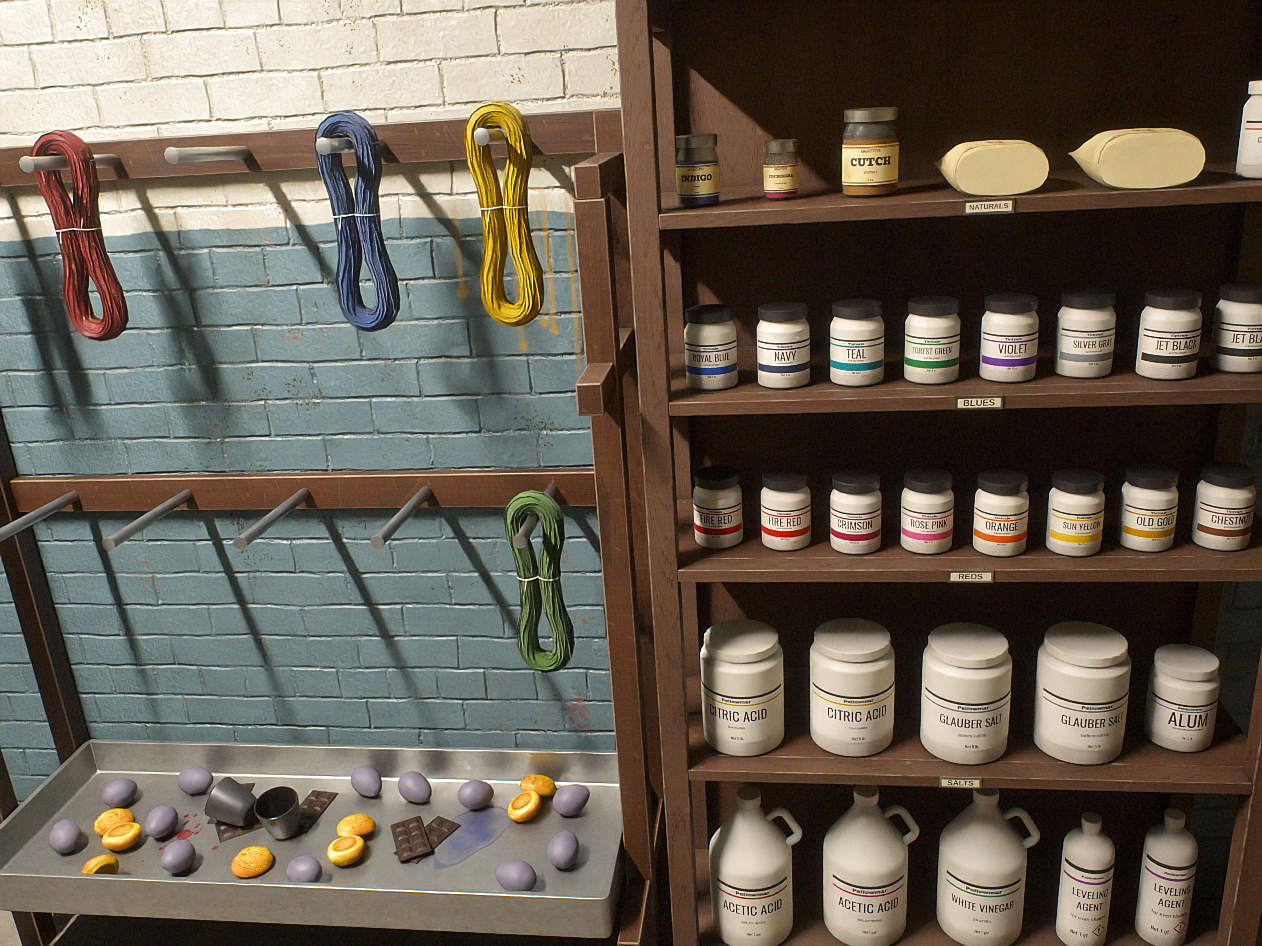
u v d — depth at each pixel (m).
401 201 1.956
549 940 2.252
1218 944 1.897
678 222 1.552
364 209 1.765
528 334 2.013
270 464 2.176
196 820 2.281
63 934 2.359
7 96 1.982
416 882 2.059
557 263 1.959
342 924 1.973
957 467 1.983
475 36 1.842
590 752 2.287
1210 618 1.987
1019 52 1.733
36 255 2.084
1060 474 1.698
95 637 2.380
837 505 1.739
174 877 1.998
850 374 1.654
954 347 1.630
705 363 1.675
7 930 2.382
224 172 1.949
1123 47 1.711
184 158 1.720
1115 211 1.797
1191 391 1.542
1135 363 1.690
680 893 1.968
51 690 2.377
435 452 2.120
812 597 2.112
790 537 1.771
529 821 2.208
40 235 2.068
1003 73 1.746
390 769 2.368
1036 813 2.216
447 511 2.162
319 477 2.138
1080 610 2.050
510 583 2.200
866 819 1.972
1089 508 1.663
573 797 2.191
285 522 2.218
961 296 1.876
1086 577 1.659
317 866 2.048
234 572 2.275
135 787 2.352
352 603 2.265
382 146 1.885
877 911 1.979
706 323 1.656
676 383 1.750
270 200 1.987
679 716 1.838
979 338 1.897
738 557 1.775
